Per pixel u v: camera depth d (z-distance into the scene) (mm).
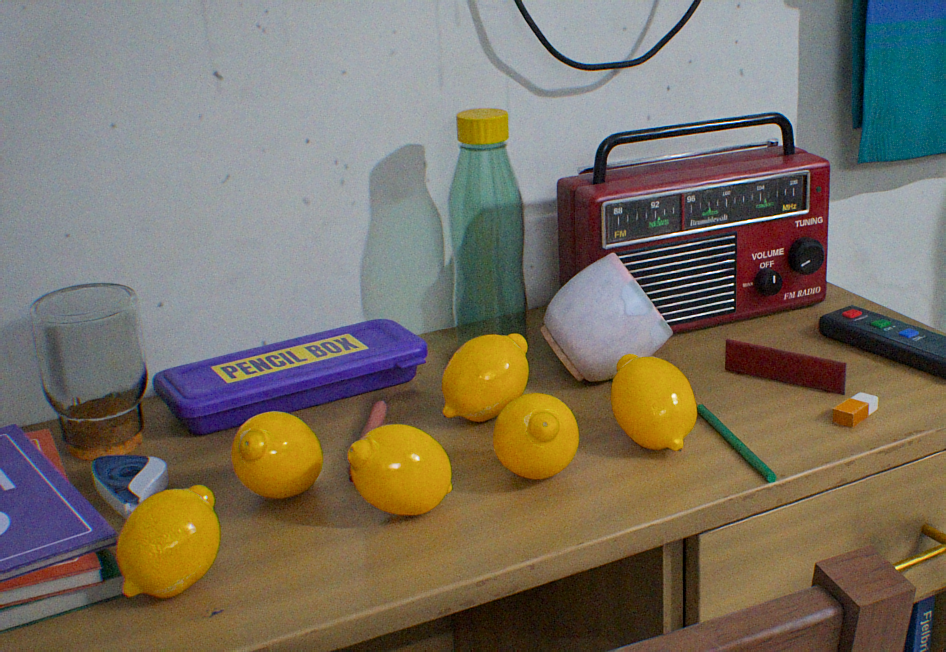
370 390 1211
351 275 1285
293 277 1254
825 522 1112
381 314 1315
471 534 992
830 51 1509
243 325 1241
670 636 630
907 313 1695
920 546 1185
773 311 1369
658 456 1103
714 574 1063
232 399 1126
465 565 953
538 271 1395
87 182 1124
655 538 1014
